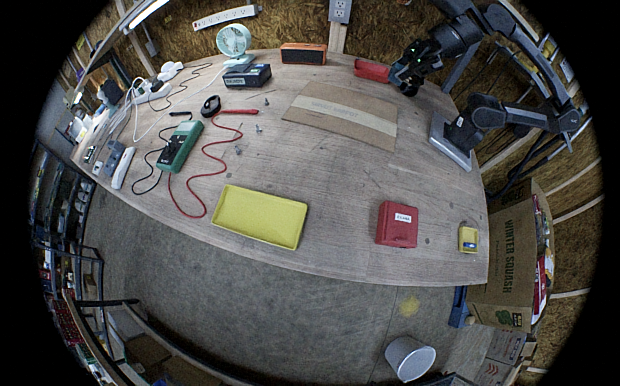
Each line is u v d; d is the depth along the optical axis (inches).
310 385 29.23
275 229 10.09
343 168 11.85
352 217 10.70
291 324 36.80
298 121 13.00
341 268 9.63
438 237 10.41
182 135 11.22
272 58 17.74
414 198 11.35
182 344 29.78
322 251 9.93
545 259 13.57
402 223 9.42
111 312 15.63
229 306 37.19
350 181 11.53
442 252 10.04
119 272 33.79
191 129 11.44
